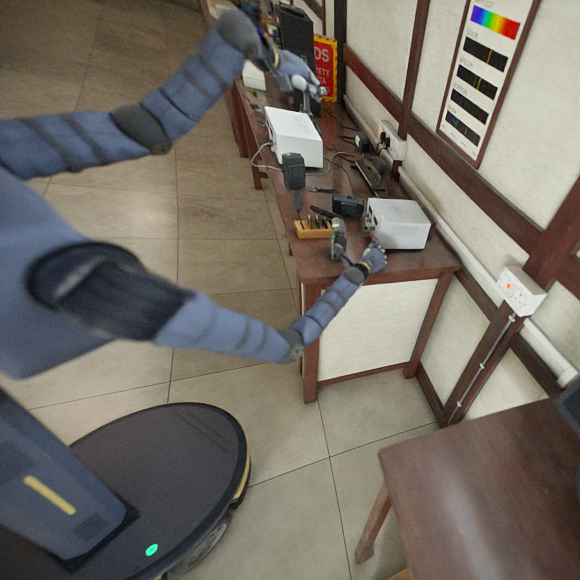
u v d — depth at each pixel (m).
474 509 0.692
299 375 1.807
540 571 0.652
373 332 1.522
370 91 2.028
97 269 0.528
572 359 0.983
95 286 0.513
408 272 1.265
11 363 0.574
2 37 3.889
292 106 2.141
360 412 1.722
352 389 1.808
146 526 1.087
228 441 1.268
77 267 0.525
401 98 1.736
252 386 1.715
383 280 1.297
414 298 1.459
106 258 0.548
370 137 2.180
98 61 4.145
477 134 1.225
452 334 1.554
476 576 0.623
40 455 0.761
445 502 0.688
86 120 0.783
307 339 0.866
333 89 2.467
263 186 3.182
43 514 0.848
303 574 1.273
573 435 0.867
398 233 1.284
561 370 1.022
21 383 1.580
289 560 1.290
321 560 1.304
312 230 1.250
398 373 1.946
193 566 1.212
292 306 2.162
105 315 0.509
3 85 3.274
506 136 1.114
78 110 3.308
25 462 0.747
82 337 0.623
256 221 2.759
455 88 1.318
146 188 2.739
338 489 1.462
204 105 0.847
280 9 2.001
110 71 4.055
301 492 1.431
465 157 1.286
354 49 2.225
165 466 1.192
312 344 1.384
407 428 1.713
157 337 0.568
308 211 1.404
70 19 4.748
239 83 2.275
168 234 2.417
